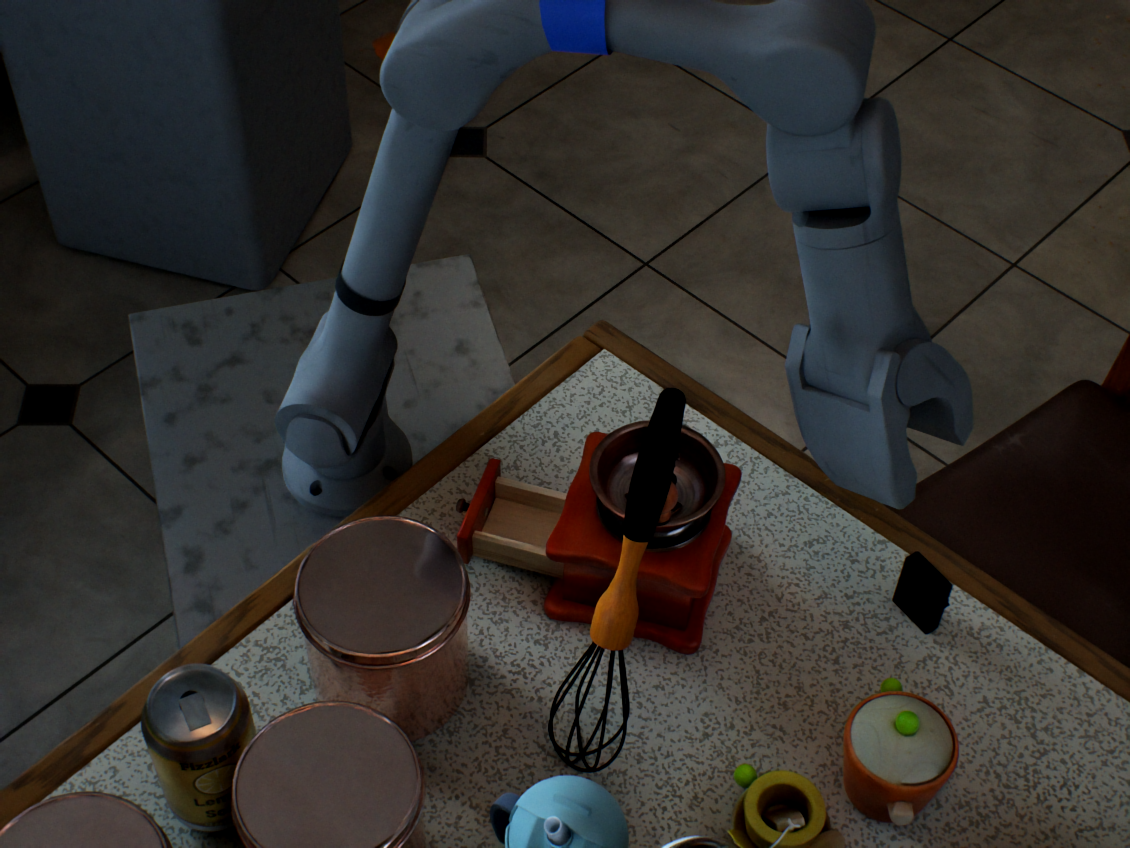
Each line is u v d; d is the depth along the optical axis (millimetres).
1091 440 1663
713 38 934
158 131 2226
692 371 2359
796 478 1283
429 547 1085
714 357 2378
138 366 1421
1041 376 2370
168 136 2227
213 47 2084
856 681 1165
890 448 1044
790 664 1173
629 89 2773
